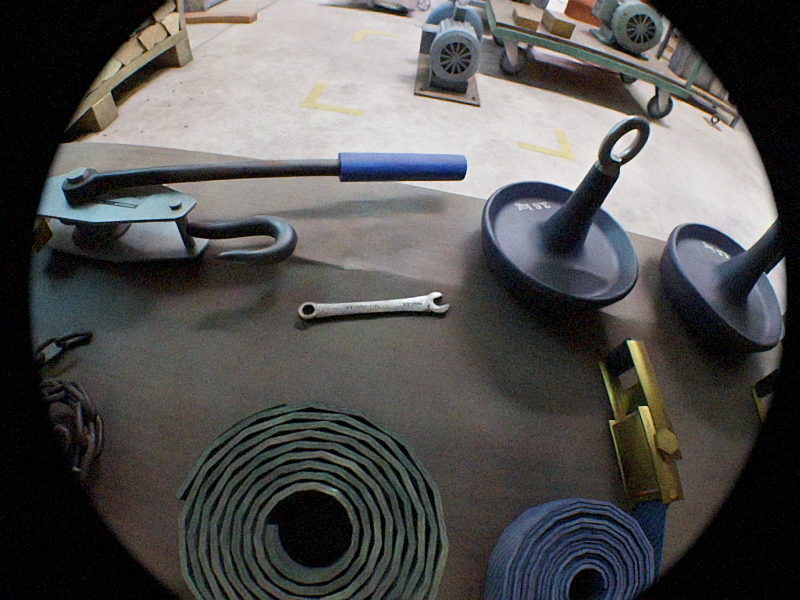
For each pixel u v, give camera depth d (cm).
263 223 32.1
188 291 30.6
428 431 26.5
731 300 33.7
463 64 104.7
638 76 121.0
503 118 110.8
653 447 23.0
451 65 108.1
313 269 34.1
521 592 17.8
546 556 19.2
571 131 113.8
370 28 152.0
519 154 98.1
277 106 96.4
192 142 81.6
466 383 29.3
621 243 35.5
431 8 194.0
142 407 24.1
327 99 102.3
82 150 41.0
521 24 114.8
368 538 17.7
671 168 112.2
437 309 32.8
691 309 33.1
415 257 37.0
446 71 109.9
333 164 34.8
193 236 30.9
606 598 17.2
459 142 97.0
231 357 27.7
